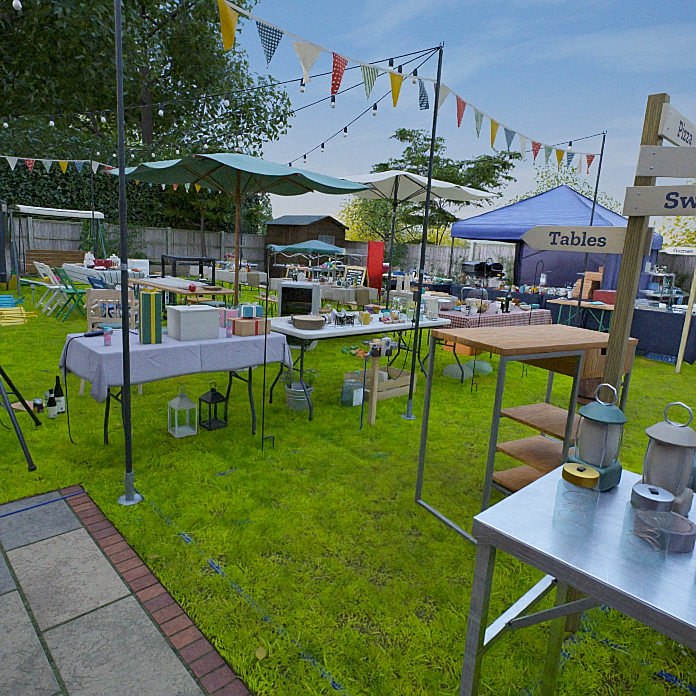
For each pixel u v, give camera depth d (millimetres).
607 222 8306
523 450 2990
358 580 2113
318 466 3151
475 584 1068
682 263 11209
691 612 797
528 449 3011
